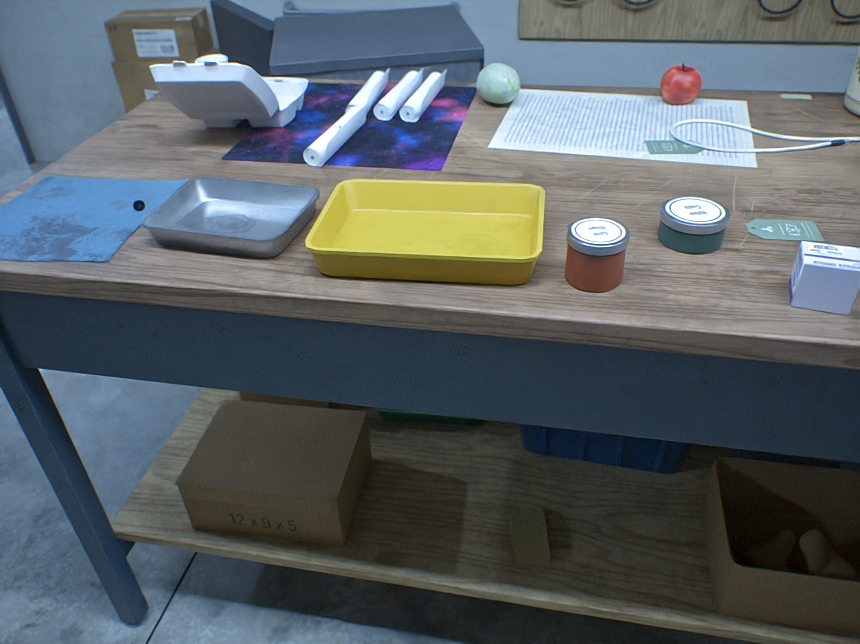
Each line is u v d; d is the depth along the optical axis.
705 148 1.161
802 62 2.608
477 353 0.905
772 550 1.252
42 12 3.101
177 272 0.927
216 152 1.241
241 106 1.229
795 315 0.798
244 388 1.030
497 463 1.525
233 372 1.016
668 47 2.671
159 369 1.044
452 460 1.537
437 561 1.336
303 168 1.172
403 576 1.314
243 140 1.277
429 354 0.922
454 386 0.945
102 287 0.930
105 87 3.251
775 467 1.319
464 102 1.386
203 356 1.009
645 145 1.187
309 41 1.972
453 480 1.492
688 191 1.050
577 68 2.781
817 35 2.528
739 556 1.314
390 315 0.860
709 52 2.652
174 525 1.429
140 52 2.815
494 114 1.332
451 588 1.300
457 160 1.172
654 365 0.860
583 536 1.368
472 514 1.420
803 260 0.782
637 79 2.760
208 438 1.431
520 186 0.986
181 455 1.582
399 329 0.908
